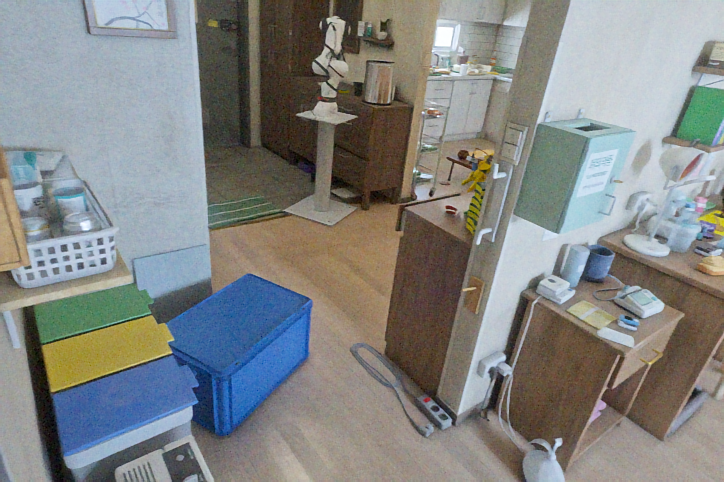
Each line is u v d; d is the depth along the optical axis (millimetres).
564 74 1354
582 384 1667
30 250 926
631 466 1872
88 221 996
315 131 4201
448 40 6249
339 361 2234
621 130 1387
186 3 1750
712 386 2351
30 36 1528
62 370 1350
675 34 1644
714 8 1733
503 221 1545
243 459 1724
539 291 1772
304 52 4347
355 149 3755
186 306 2243
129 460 1256
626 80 1581
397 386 2126
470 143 6252
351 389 2082
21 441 822
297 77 4352
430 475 1740
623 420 2084
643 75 1636
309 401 1997
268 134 4976
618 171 1453
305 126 4313
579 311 1690
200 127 1972
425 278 1948
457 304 1826
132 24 1665
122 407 1254
